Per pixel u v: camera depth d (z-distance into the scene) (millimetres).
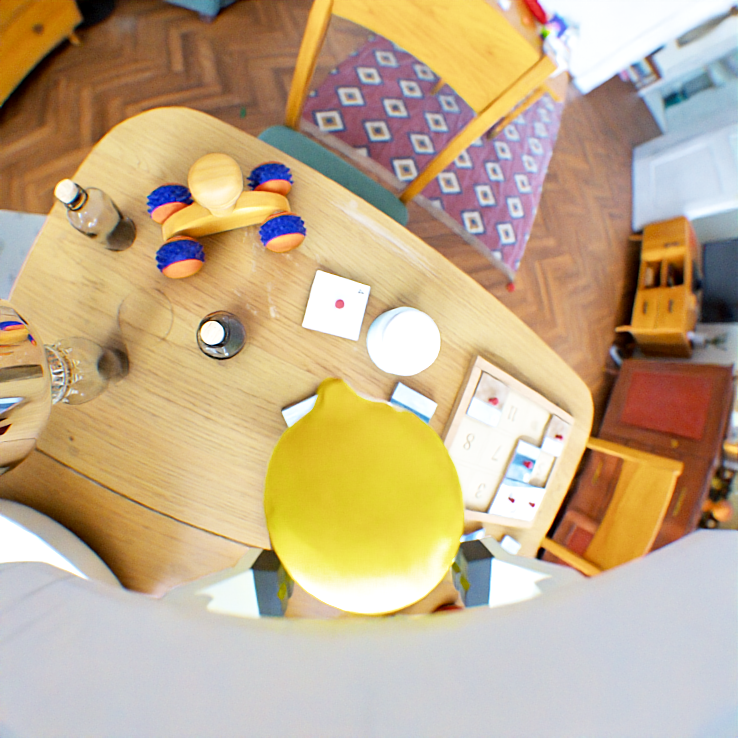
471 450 370
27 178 601
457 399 357
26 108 530
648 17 751
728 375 894
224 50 791
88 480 225
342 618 334
